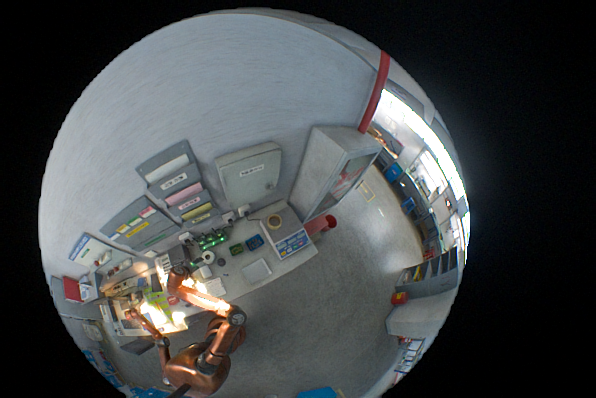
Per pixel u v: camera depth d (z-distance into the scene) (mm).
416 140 1125
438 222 1111
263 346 1332
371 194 2371
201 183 606
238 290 885
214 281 898
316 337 1336
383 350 820
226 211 945
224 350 476
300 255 982
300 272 1779
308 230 1620
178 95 232
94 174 218
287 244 956
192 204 654
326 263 1812
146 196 483
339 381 749
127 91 107
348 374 794
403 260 1654
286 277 1758
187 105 279
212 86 256
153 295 971
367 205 2240
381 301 1404
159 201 555
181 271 518
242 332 1290
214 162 549
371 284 1583
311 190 883
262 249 1009
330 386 729
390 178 2522
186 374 322
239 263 968
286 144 638
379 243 1881
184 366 360
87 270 458
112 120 147
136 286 985
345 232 2007
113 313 734
